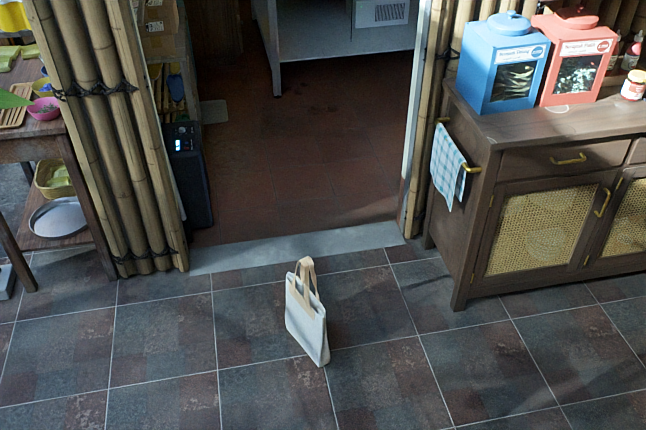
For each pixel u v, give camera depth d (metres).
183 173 2.503
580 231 2.208
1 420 2.023
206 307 2.402
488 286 2.314
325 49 3.689
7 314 2.377
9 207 2.888
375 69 3.983
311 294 2.060
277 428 1.998
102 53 1.830
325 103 3.641
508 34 1.784
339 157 3.203
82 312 2.384
